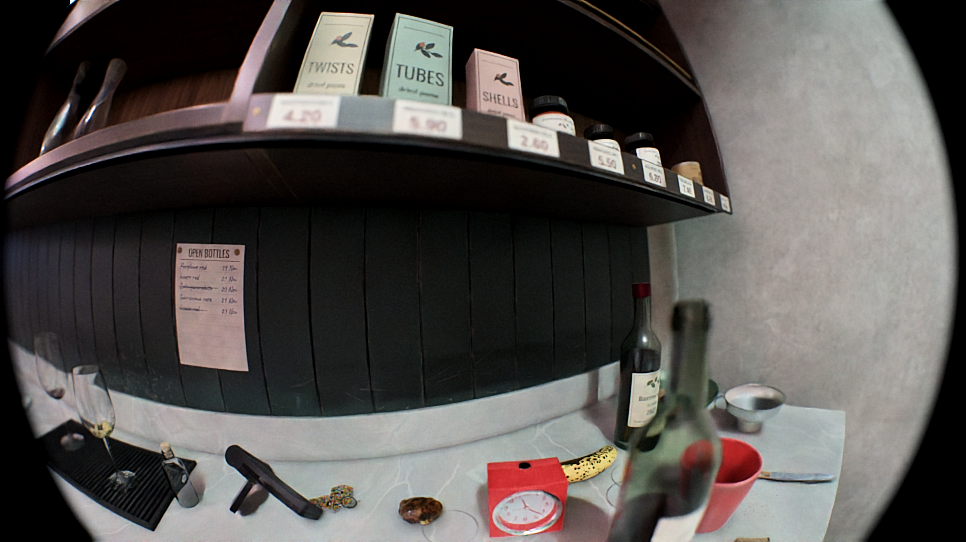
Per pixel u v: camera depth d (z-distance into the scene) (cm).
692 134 55.6
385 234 46.4
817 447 15.7
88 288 18.3
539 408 54.4
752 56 44.8
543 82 55.3
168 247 29.9
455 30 39.8
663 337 76.8
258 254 37.6
